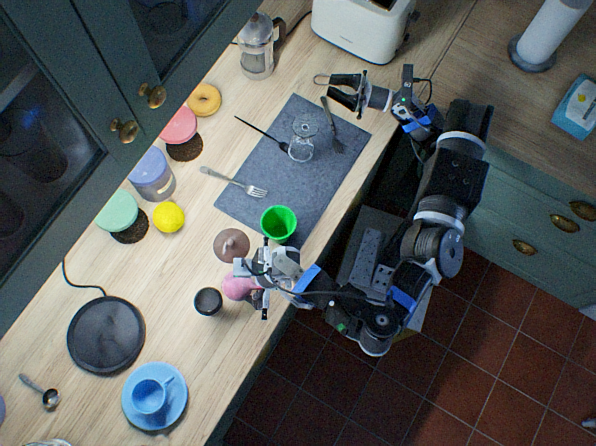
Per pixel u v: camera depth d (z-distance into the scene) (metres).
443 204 0.984
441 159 0.992
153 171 1.185
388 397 2.025
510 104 1.414
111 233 1.252
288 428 1.981
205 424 1.135
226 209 1.293
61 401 1.143
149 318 1.206
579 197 1.445
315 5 1.368
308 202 1.304
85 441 1.118
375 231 1.737
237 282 1.102
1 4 0.436
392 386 2.039
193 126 1.224
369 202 2.288
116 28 0.588
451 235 0.965
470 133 1.051
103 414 1.137
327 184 1.321
